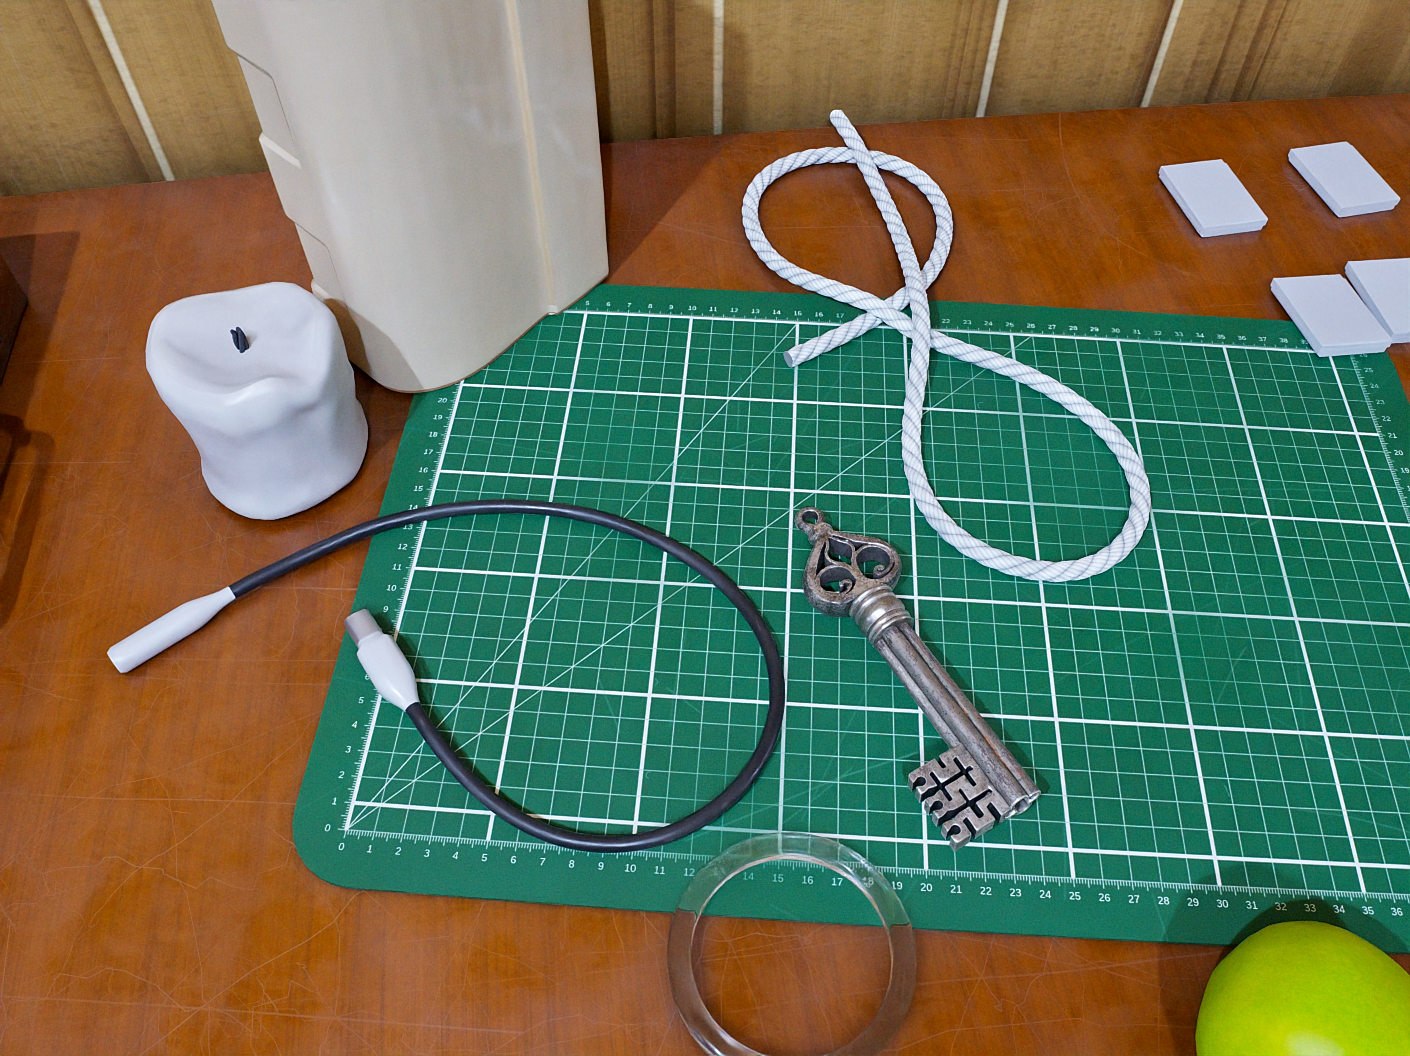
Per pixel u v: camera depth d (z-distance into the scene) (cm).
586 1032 36.5
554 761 41.8
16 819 40.5
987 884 39.1
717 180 61.5
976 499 48.7
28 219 59.9
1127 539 46.5
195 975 37.5
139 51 57.3
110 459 50.3
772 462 49.9
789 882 39.2
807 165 61.9
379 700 43.2
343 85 39.6
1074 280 57.0
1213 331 54.7
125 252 58.3
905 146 63.3
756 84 63.4
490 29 42.5
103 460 50.2
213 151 62.4
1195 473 49.6
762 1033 36.5
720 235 58.9
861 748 42.1
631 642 44.7
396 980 37.4
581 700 43.2
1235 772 41.5
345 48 38.6
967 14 61.5
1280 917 38.4
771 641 44.0
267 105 42.5
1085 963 37.8
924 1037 36.4
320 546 46.7
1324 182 60.6
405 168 43.1
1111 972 37.6
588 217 52.7
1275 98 68.1
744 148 63.1
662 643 44.7
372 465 50.1
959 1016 36.8
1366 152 63.4
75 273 57.4
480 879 39.2
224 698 43.4
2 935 38.1
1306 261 58.0
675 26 60.1
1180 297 56.4
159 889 39.1
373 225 44.5
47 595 46.1
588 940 38.2
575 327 54.7
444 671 43.9
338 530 48.0
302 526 48.2
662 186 61.2
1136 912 38.5
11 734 42.5
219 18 40.3
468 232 47.2
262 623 45.4
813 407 51.8
